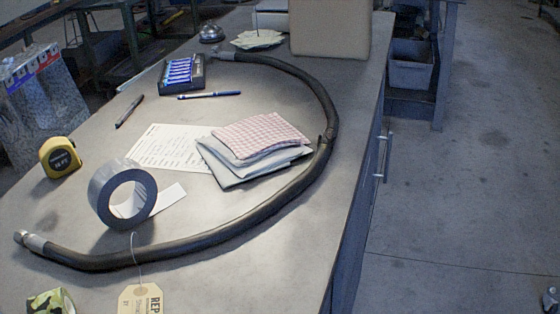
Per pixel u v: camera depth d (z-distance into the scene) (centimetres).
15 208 60.8
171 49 327.5
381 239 171.4
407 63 229.2
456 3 184.1
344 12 92.5
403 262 159.6
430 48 257.5
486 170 202.7
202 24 453.8
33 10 236.9
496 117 246.5
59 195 63.2
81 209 59.9
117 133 78.6
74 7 264.9
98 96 316.3
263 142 68.5
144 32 374.9
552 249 151.4
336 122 71.7
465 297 140.5
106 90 302.5
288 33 119.7
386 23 124.1
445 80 215.7
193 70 92.5
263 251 51.3
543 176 193.1
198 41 120.4
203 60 97.8
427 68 228.0
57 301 38.9
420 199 189.8
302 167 65.1
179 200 60.5
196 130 76.7
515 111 251.6
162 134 76.5
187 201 60.3
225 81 94.1
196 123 79.1
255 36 111.9
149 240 53.9
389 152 102.1
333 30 96.0
